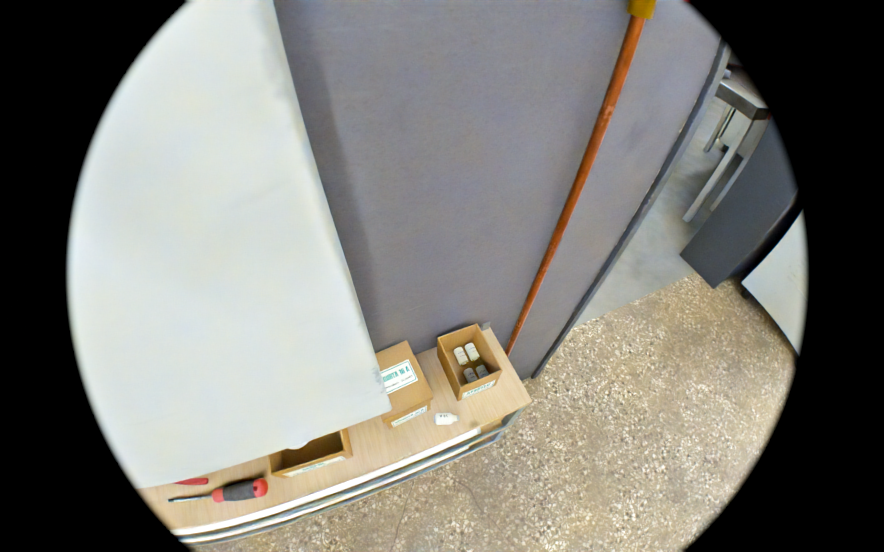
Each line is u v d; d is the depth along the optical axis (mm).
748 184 1291
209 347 152
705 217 1999
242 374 180
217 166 93
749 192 1298
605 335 1448
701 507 980
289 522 790
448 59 276
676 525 954
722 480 1031
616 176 507
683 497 1014
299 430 279
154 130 77
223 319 142
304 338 177
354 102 274
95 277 98
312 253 134
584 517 1002
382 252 430
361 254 418
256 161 97
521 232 521
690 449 1124
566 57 315
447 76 288
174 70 69
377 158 325
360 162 321
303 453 578
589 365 1357
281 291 144
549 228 544
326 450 583
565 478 1084
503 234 506
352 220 371
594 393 1280
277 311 152
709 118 3063
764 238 1384
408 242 435
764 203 1241
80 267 92
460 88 302
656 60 356
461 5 244
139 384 150
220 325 144
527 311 708
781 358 1343
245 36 71
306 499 672
